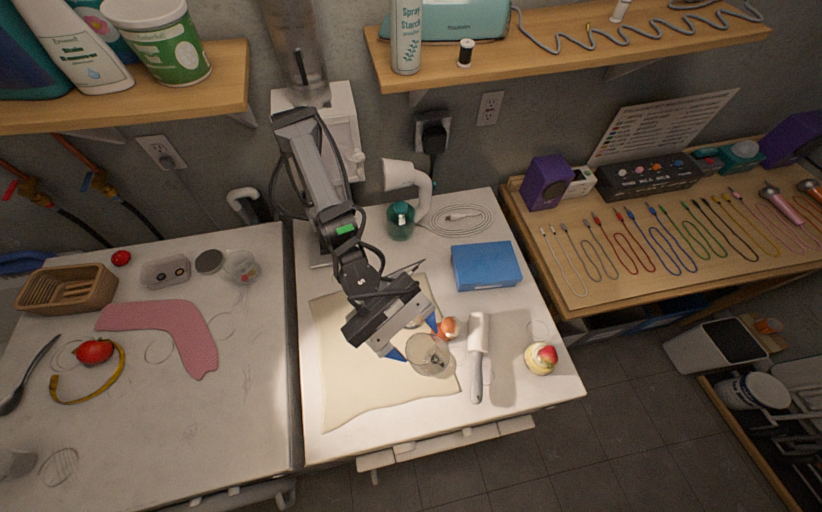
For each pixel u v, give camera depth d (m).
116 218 1.069
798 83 1.230
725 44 0.730
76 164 0.891
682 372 1.755
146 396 0.791
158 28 0.543
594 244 1.145
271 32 0.653
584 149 1.270
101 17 0.596
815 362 1.512
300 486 1.507
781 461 1.440
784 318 1.640
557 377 0.816
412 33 0.586
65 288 0.930
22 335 0.870
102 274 0.884
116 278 0.936
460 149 1.135
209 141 0.911
